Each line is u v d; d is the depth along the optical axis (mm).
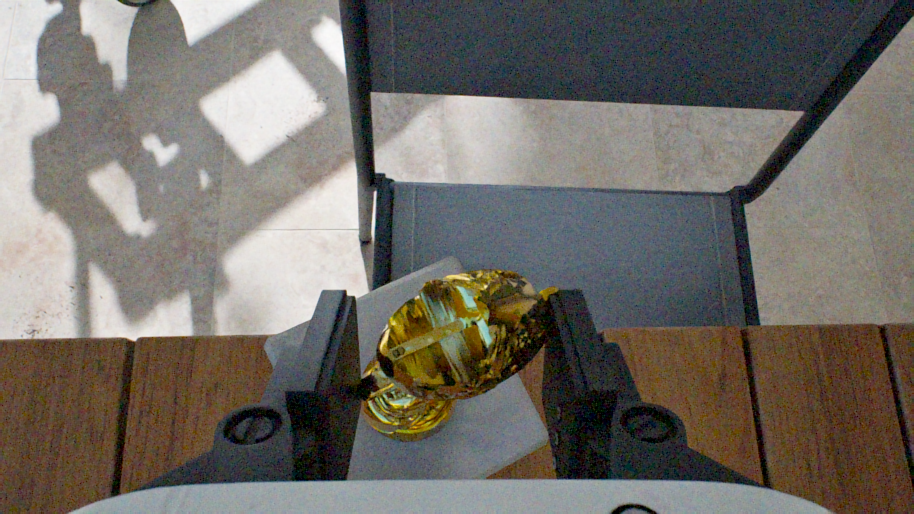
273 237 1203
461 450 243
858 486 416
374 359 244
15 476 378
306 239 1207
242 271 1181
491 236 770
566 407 128
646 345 430
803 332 441
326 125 1274
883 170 1348
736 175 1316
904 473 420
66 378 395
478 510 76
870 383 435
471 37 594
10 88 1242
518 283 131
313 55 1314
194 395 398
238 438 109
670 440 109
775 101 675
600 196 797
